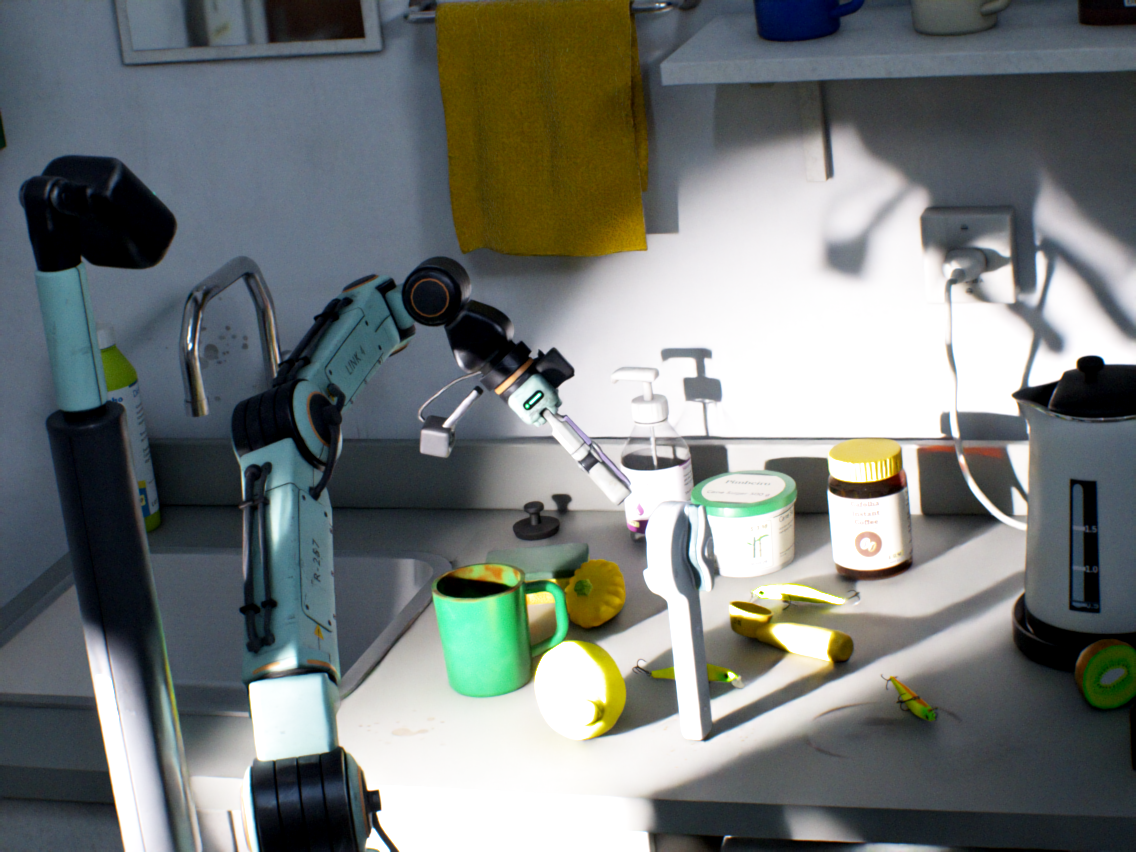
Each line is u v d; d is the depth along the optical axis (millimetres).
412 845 2325
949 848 2202
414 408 2863
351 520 2860
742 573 2604
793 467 2722
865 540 2548
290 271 2854
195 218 2867
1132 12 2380
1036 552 2351
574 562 2602
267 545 1981
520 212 2672
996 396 2665
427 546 2769
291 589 1950
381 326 2208
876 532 2544
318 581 1980
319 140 2793
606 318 2763
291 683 1912
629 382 2779
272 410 2026
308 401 2032
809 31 2461
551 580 2592
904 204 2628
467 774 2289
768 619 2462
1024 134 2569
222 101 2812
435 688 2453
